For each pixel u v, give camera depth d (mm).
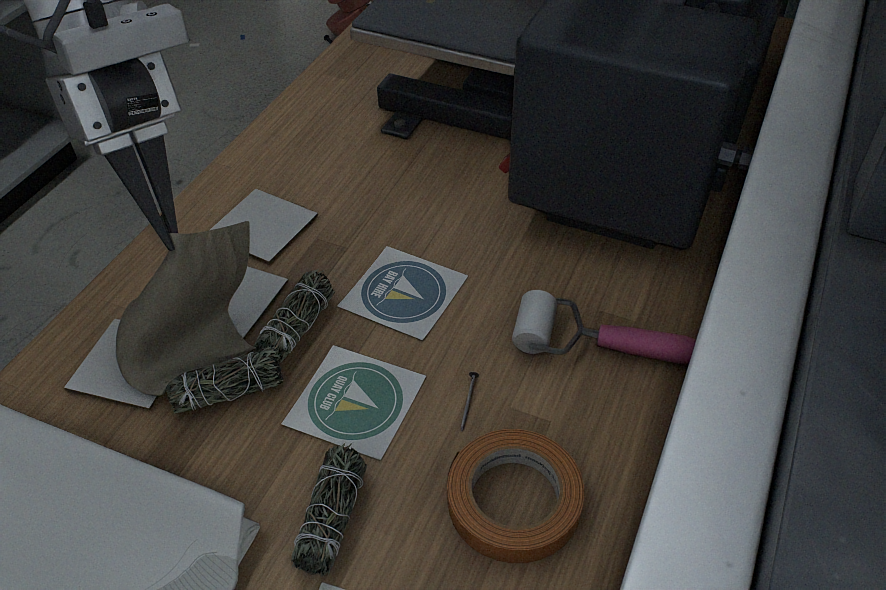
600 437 783
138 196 724
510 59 993
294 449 779
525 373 836
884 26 524
